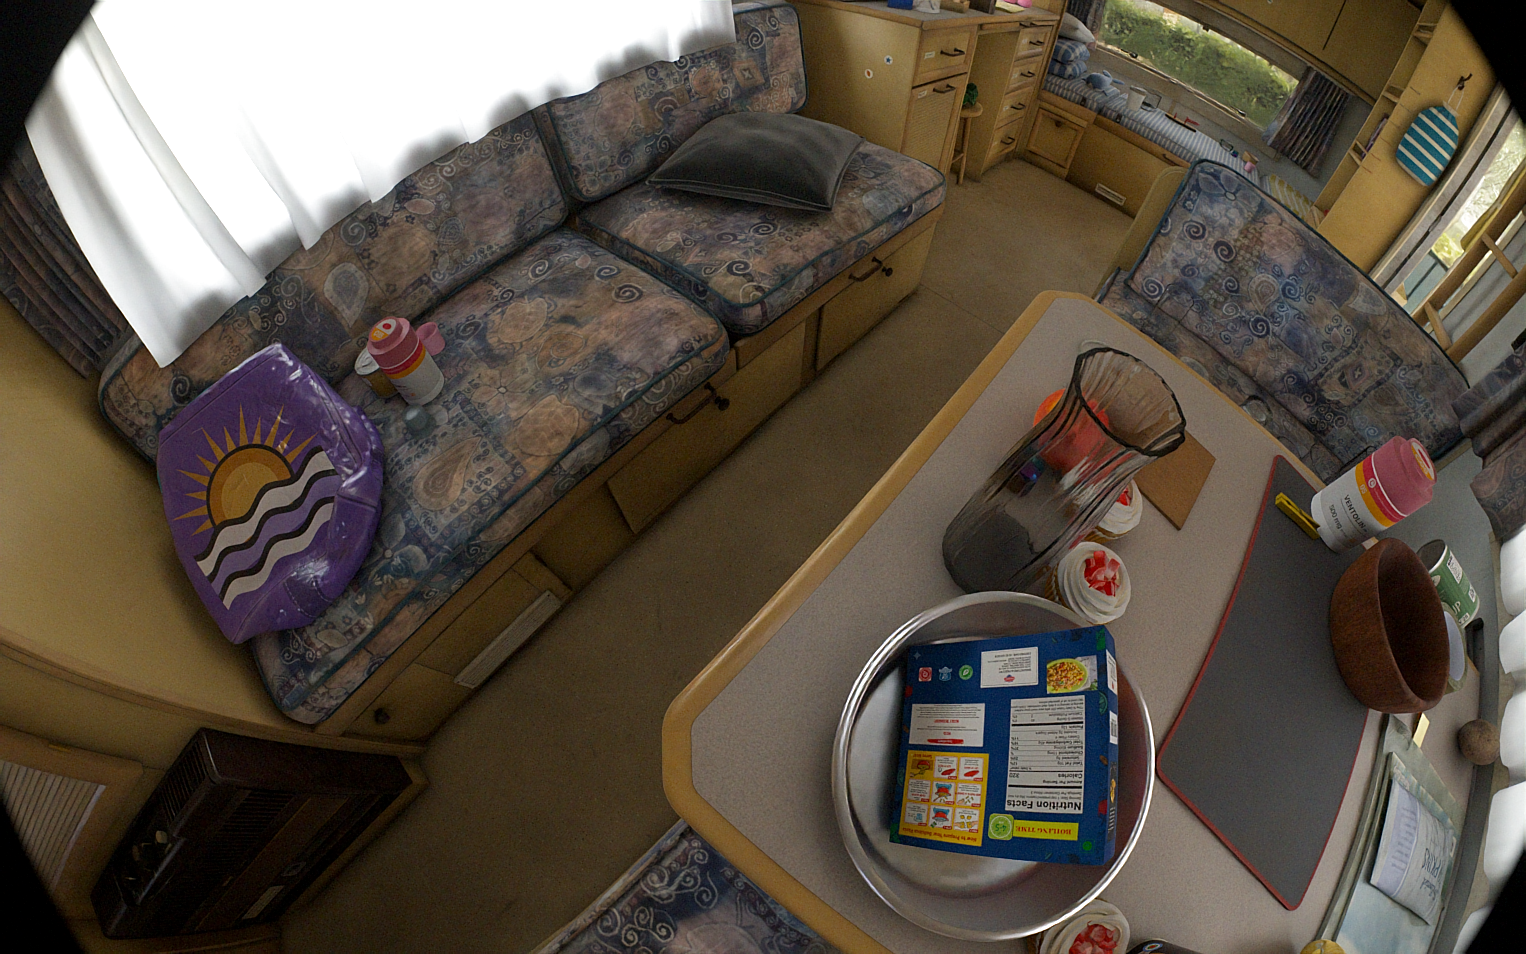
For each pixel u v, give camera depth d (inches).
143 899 9.53
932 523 15.85
